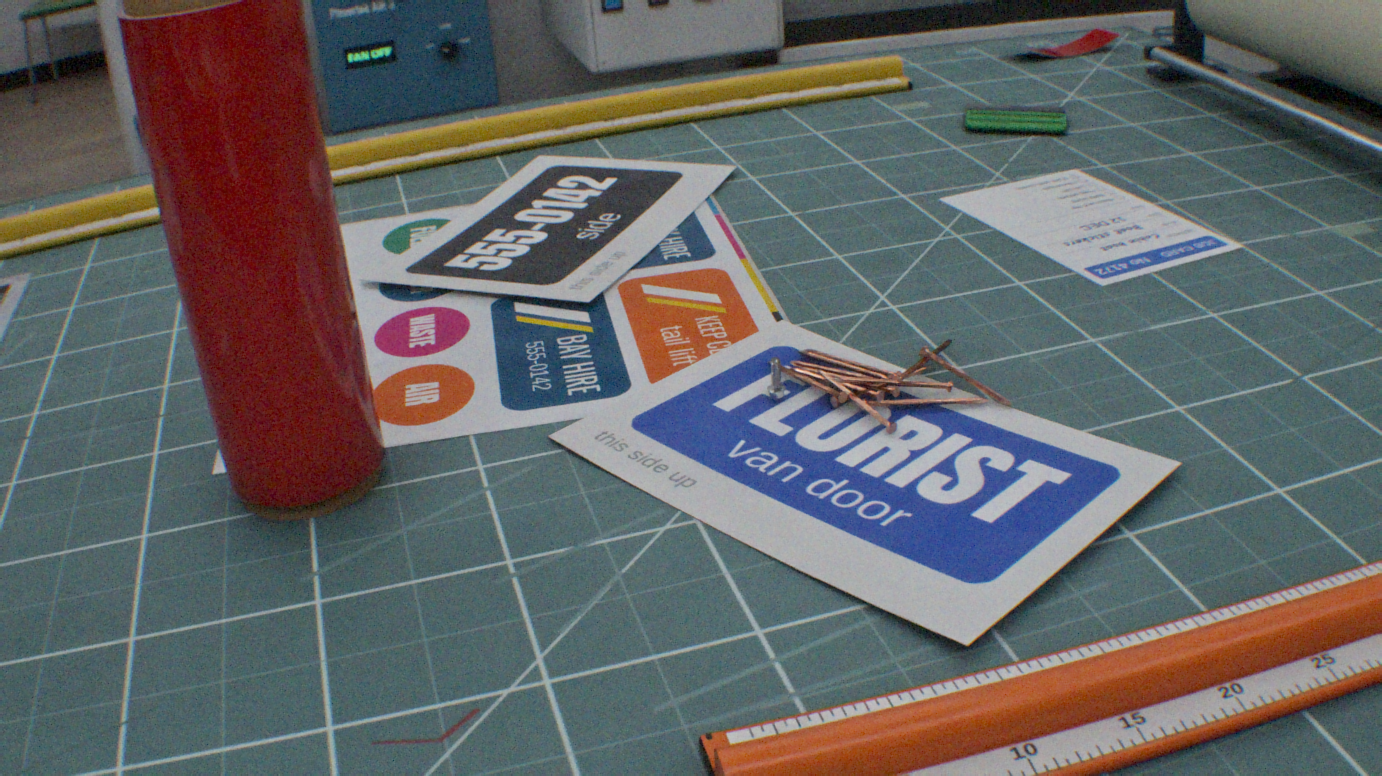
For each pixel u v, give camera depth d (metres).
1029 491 0.681
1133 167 1.125
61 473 0.786
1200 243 0.963
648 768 0.532
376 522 0.711
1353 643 0.535
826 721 0.533
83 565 0.692
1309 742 0.501
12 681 0.602
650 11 2.850
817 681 0.571
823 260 0.981
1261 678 0.524
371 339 0.921
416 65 3.084
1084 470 0.693
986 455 0.719
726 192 1.128
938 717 0.502
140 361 0.925
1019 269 0.943
